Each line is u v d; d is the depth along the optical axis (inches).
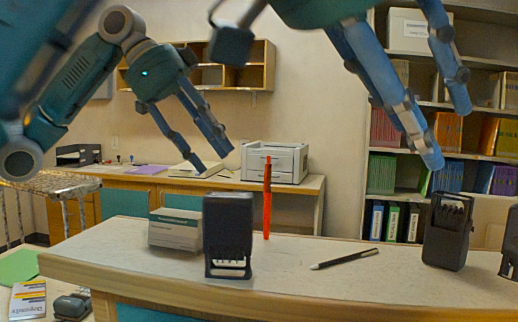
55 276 21.06
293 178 89.91
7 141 23.17
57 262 20.78
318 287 19.33
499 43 86.99
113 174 97.74
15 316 34.55
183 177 95.14
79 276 20.57
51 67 4.45
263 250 24.25
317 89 101.23
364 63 8.39
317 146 104.36
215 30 8.46
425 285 19.42
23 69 3.91
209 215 19.10
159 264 21.35
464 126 93.79
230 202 18.97
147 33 107.76
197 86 95.83
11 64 3.78
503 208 27.33
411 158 98.62
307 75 101.00
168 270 20.63
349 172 103.95
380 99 12.19
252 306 18.47
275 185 89.88
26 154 24.23
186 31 105.25
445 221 21.27
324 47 98.49
